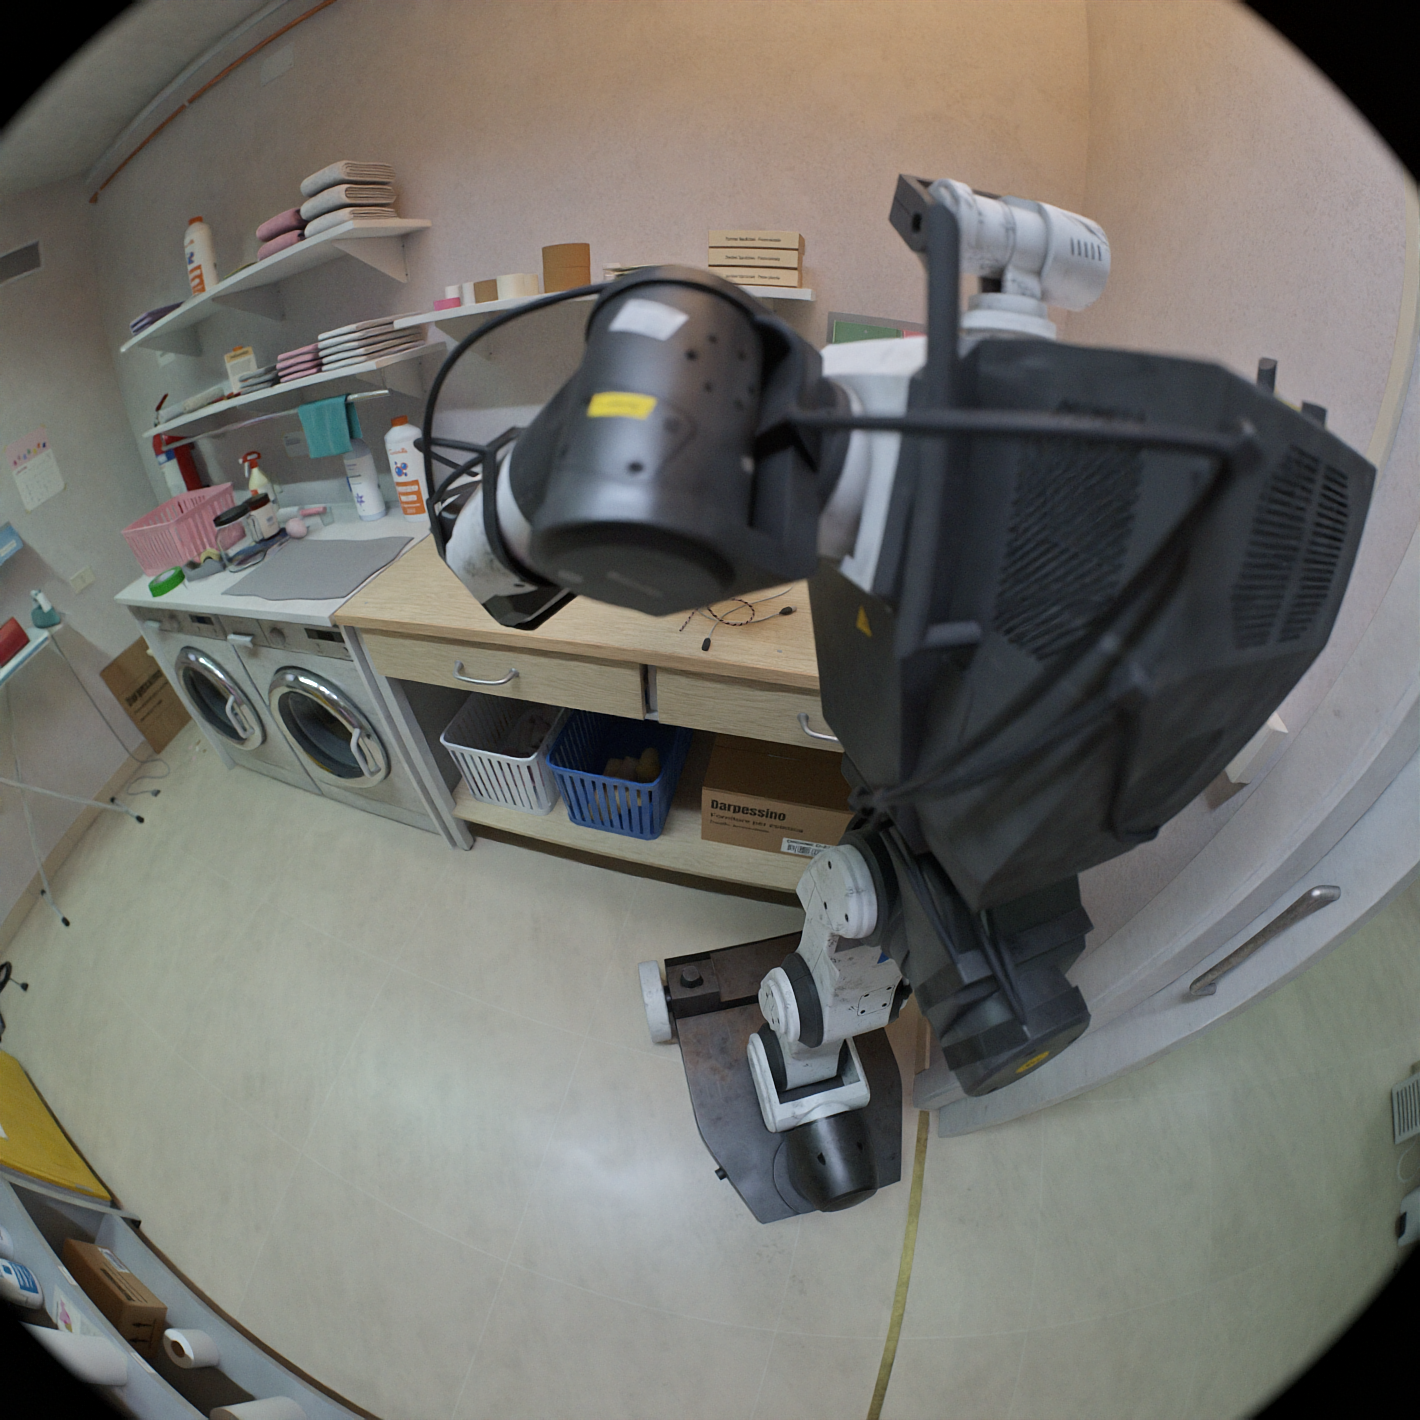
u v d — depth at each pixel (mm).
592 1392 574
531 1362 617
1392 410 153
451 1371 567
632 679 945
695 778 1602
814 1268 797
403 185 851
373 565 1150
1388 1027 745
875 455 223
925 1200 886
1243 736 211
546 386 1191
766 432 239
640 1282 784
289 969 1278
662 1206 920
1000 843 225
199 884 1446
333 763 1503
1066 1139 928
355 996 1249
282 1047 1102
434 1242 806
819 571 327
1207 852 412
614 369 198
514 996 1296
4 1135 369
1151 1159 820
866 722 328
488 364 1172
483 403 1248
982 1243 781
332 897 1475
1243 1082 880
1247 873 344
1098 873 640
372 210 796
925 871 356
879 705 299
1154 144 345
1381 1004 825
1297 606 141
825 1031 651
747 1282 783
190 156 688
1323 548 127
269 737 1584
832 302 930
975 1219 829
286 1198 802
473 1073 1133
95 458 1332
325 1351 524
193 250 818
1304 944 286
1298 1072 822
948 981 324
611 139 759
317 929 1387
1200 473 103
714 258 792
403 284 1040
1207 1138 804
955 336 152
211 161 722
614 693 978
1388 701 199
